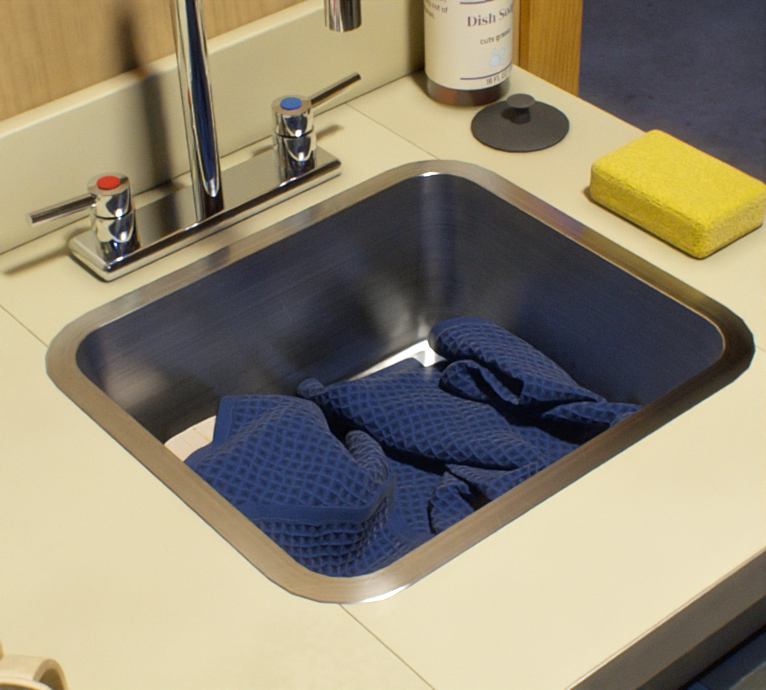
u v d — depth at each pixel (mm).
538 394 1197
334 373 1297
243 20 1273
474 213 1271
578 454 1017
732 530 965
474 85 1323
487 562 951
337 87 1256
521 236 1237
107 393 1159
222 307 1197
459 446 1194
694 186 1179
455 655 899
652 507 982
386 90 1368
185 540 974
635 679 921
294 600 934
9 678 793
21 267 1192
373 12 1327
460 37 1298
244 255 1192
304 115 1232
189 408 1215
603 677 896
